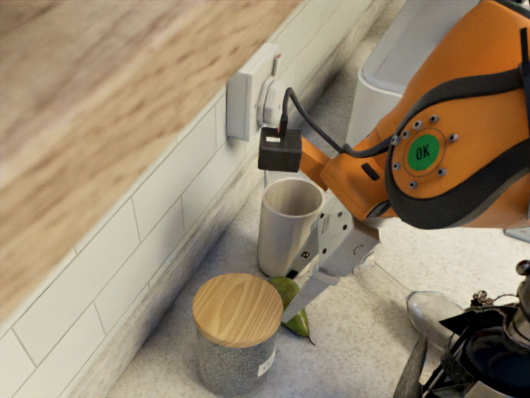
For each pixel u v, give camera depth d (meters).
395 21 0.756
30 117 0.118
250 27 0.186
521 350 0.370
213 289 0.528
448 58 0.385
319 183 0.492
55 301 0.451
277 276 0.644
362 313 0.674
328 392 0.608
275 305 0.515
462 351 0.408
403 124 0.343
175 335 0.659
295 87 0.826
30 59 0.133
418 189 0.340
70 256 0.444
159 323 0.670
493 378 0.384
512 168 0.302
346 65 1.029
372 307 0.679
